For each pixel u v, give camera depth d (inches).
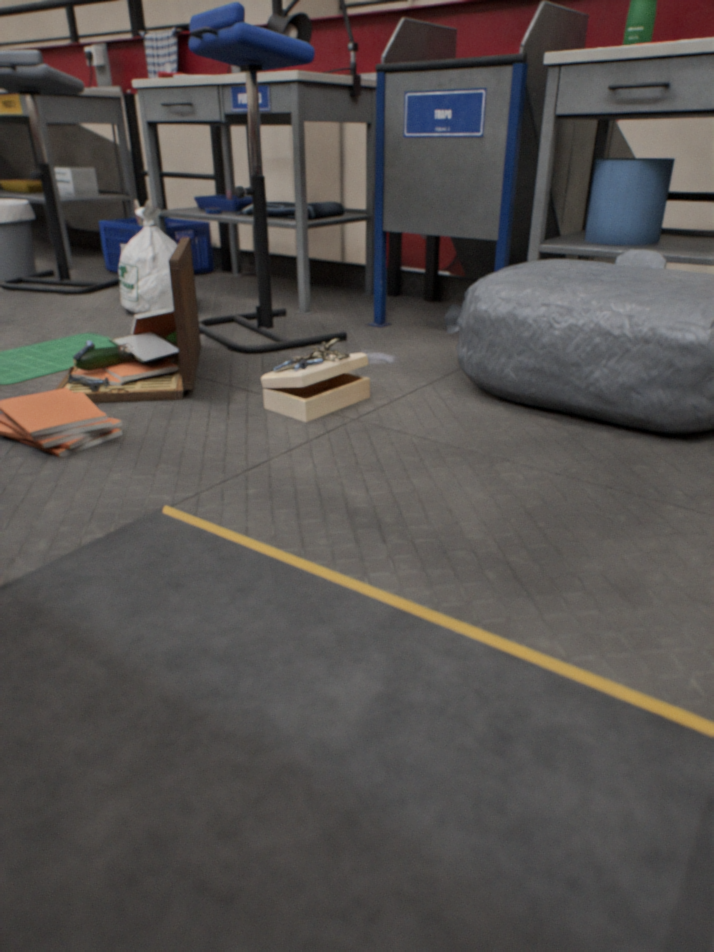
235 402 65.43
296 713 29.39
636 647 33.95
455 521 45.04
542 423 60.59
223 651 32.93
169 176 129.66
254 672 31.59
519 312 59.63
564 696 30.32
